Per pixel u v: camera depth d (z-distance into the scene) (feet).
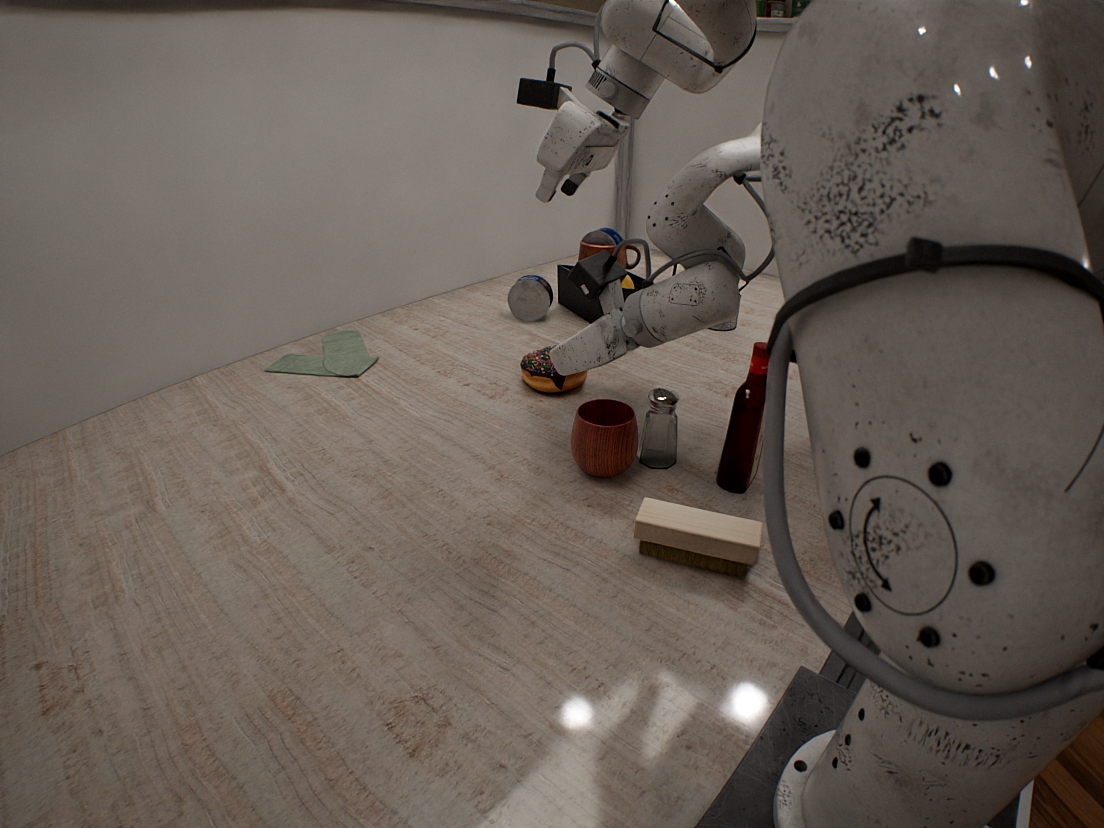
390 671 1.492
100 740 1.198
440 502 2.145
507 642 1.592
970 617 0.369
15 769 1.097
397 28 3.245
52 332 2.395
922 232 0.368
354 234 3.605
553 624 1.652
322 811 1.133
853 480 0.471
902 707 0.708
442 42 3.526
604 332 2.403
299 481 2.243
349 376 3.068
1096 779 3.313
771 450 0.575
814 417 0.530
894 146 0.372
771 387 0.592
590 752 1.299
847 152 0.411
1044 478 0.320
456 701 1.419
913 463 0.403
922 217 0.365
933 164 0.350
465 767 1.259
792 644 1.567
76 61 2.048
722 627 1.634
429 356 3.311
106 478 2.214
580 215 5.242
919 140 0.354
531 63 4.160
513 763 1.272
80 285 2.438
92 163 2.277
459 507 2.121
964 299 0.350
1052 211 0.302
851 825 0.818
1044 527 0.321
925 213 0.363
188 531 1.950
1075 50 0.323
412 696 1.427
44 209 2.179
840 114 0.410
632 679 1.484
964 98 0.323
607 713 1.394
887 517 0.433
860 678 1.302
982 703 0.386
